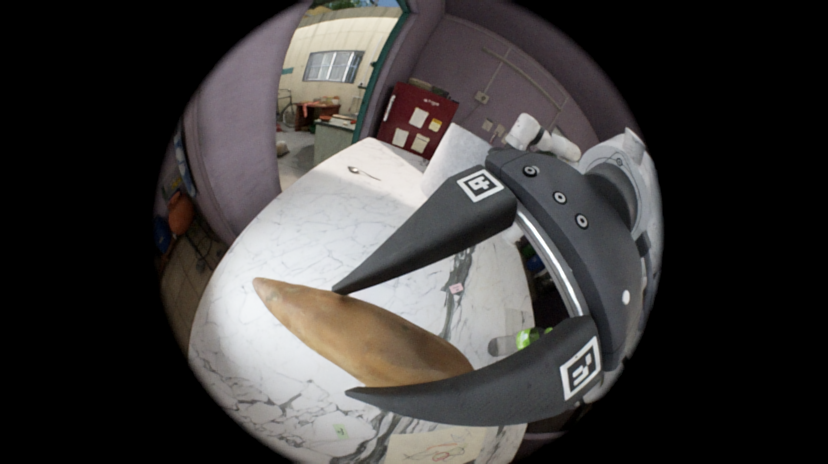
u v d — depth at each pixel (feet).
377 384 0.186
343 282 0.262
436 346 0.243
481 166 0.251
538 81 2.286
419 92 2.830
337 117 4.482
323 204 1.511
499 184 0.212
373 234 1.517
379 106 3.381
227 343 0.336
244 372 0.288
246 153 0.805
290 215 1.262
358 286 0.270
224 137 0.437
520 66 2.160
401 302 1.182
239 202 0.961
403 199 2.065
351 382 0.649
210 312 0.356
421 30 1.606
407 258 0.233
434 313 1.210
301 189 1.518
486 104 3.947
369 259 0.259
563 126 3.111
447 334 1.113
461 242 0.235
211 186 0.507
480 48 2.186
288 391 0.402
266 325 0.637
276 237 1.069
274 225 1.121
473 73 3.148
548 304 3.804
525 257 7.856
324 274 1.084
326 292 0.287
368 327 0.232
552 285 5.531
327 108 6.974
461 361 0.229
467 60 2.782
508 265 2.046
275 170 1.376
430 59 3.063
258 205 1.302
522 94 3.073
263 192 1.317
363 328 0.228
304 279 0.988
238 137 0.602
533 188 0.173
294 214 1.289
